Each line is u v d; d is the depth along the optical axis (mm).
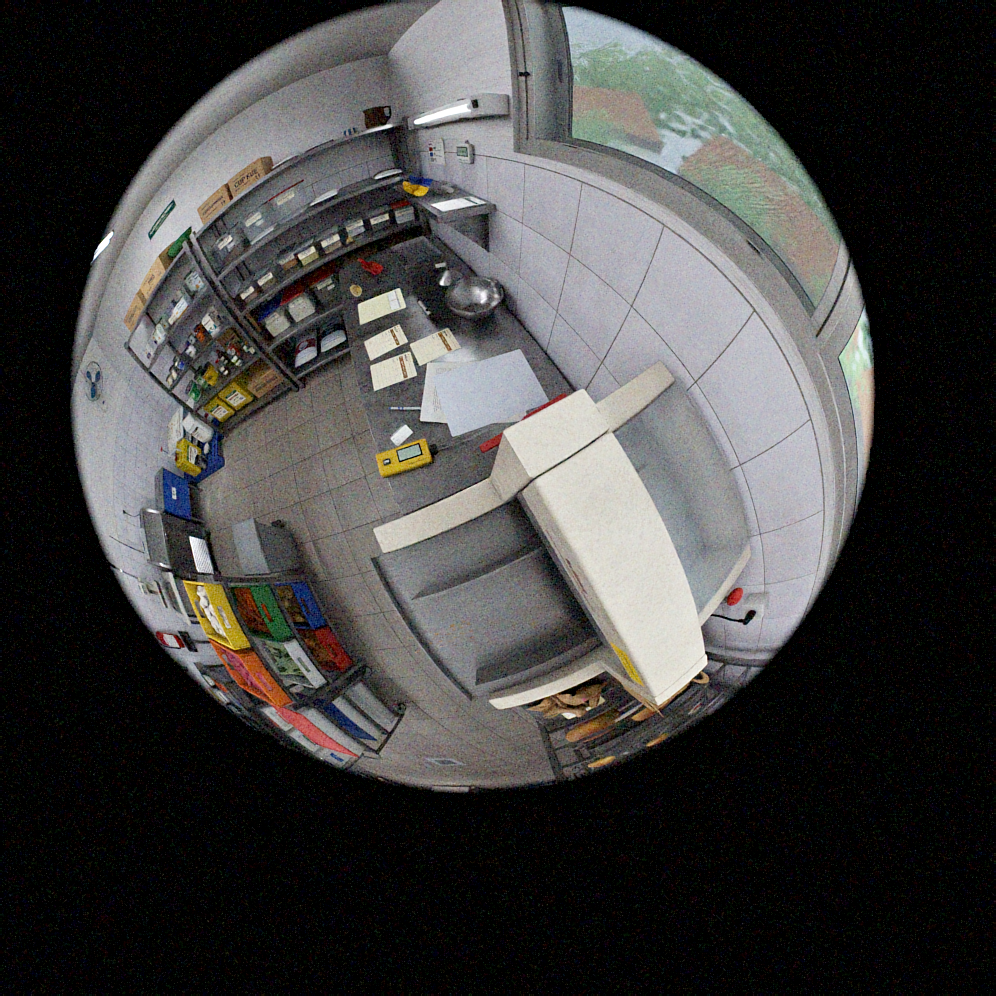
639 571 140
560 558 209
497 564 332
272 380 1660
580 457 199
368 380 804
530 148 384
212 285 741
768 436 165
